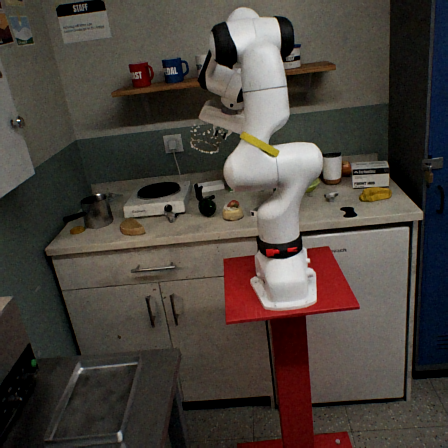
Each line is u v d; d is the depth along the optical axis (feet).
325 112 6.674
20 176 4.331
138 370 3.276
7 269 4.779
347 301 3.798
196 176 7.073
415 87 5.447
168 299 5.784
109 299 5.815
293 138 6.841
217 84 4.984
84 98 6.714
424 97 5.195
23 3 5.705
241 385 6.299
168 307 5.832
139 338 6.041
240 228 5.330
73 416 3.005
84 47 6.434
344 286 4.011
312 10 6.149
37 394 3.262
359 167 5.969
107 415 2.976
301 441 4.840
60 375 3.422
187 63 6.078
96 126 6.873
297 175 3.691
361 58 6.367
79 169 6.965
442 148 5.338
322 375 6.182
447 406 6.237
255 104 3.547
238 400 6.709
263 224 3.905
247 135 3.638
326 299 3.862
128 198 6.851
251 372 6.203
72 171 6.697
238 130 5.668
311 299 3.840
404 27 5.616
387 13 6.132
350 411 6.362
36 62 5.909
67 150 6.595
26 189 5.331
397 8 5.801
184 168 7.084
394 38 6.036
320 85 6.529
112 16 6.262
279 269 3.865
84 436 2.754
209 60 4.628
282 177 3.687
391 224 5.373
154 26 6.294
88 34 6.359
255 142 3.595
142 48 6.413
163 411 2.968
